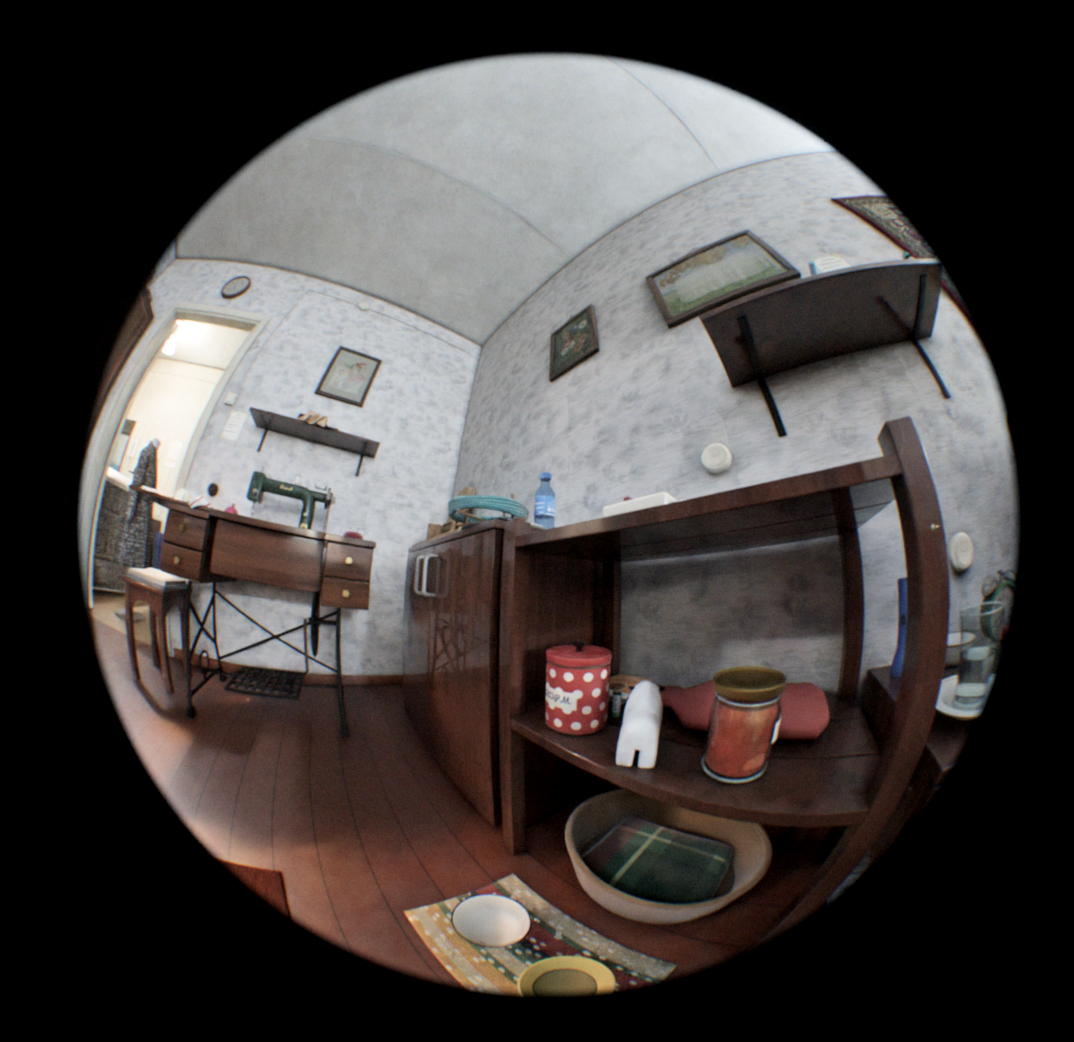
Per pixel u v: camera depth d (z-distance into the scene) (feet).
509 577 1.456
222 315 1.615
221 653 1.870
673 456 2.087
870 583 0.836
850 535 0.896
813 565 1.168
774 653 1.238
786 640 1.201
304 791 0.886
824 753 0.429
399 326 4.988
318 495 3.012
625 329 2.710
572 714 1.098
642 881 0.560
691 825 1.000
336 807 0.912
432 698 2.036
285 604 2.994
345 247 2.798
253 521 1.799
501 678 1.354
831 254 0.701
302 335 3.284
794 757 0.512
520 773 1.188
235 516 1.631
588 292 3.434
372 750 1.919
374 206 2.094
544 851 1.001
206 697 1.027
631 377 2.549
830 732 0.525
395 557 4.587
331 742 1.759
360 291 4.155
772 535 1.047
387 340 4.771
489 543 1.650
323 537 2.401
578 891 0.605
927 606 0.186
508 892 0.580
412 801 1.343
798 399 1.303
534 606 1.741
